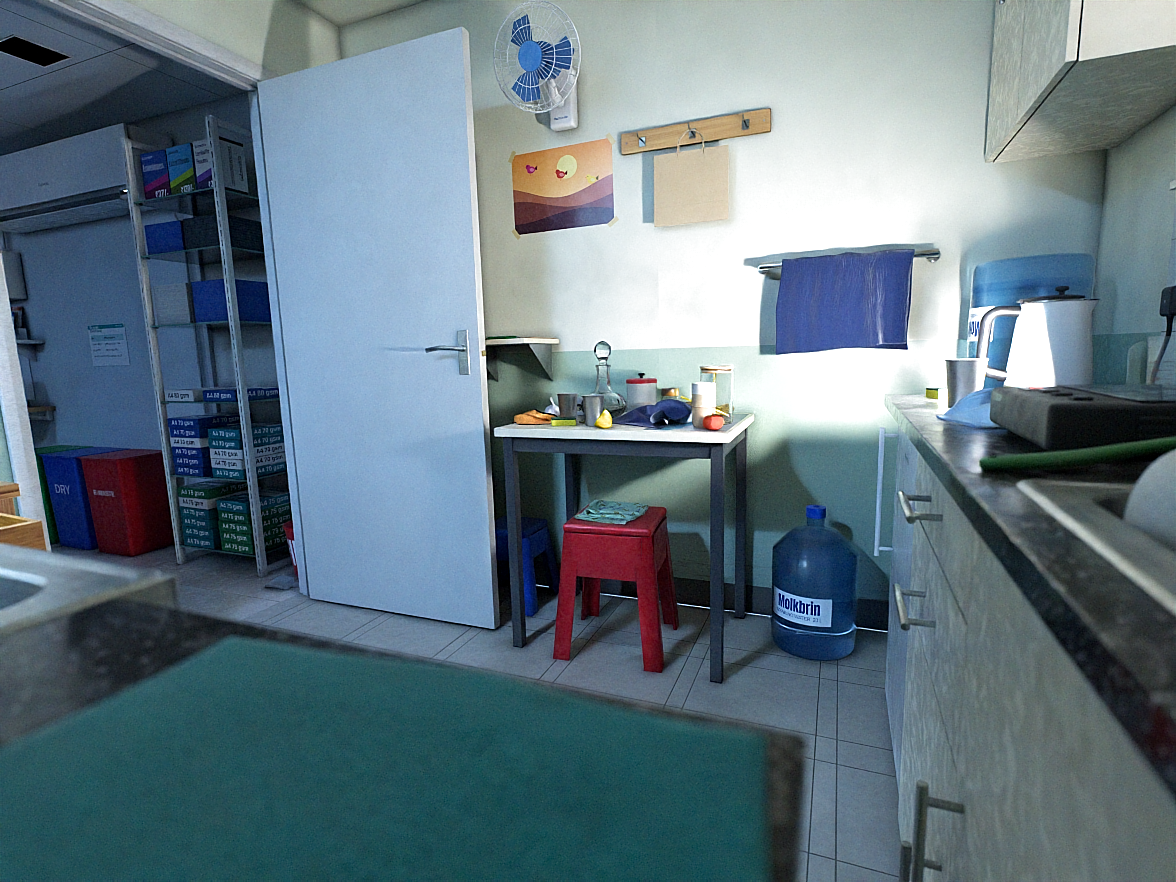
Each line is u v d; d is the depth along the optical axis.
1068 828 0.356
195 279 3.183
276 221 2.325
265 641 0.310
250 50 2.238
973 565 0.619
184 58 2.059
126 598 0.387
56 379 3.784
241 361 2.721
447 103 1.975
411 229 2.100
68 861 0.170
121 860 0.170
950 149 1.852
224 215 2.625
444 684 0.254
